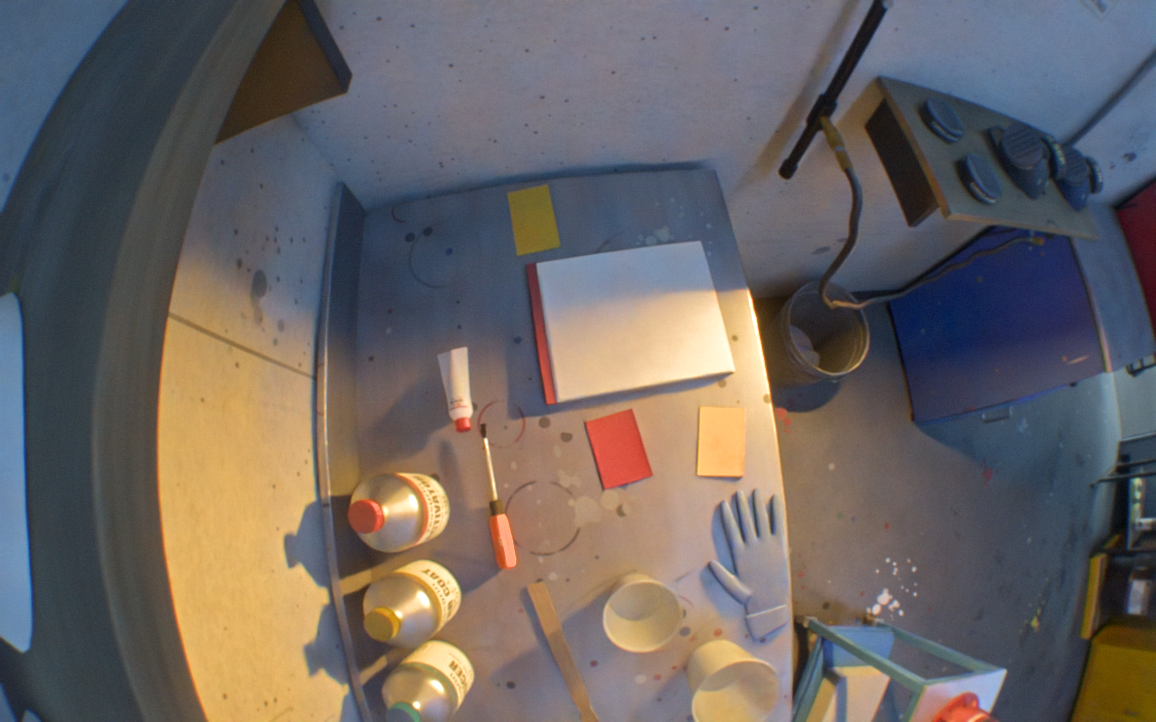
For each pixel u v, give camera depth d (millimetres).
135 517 69
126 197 75
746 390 671
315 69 248
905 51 456
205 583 296
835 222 1031
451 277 719
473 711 562
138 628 58
